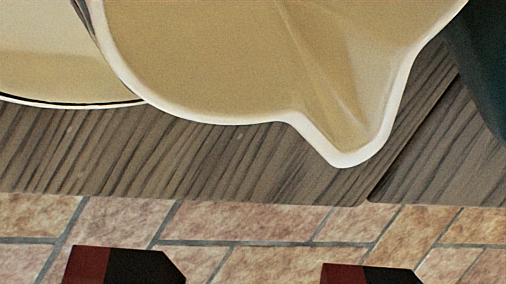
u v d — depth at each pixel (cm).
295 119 31.5
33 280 173.4
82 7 26.2
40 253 169.9
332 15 33.1
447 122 50.9
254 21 33.2
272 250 198.3
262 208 188.5
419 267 226.8
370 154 34.2
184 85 30.1
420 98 48.8
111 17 30.1
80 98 36.0
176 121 42.5
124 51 28.5
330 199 50.8
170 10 32.7
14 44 34.3
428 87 48.5
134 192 44.2
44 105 35.3
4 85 34.2
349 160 33.9
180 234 182.9
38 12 34.4
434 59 47.3
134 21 31.2
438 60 47.5
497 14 38.5
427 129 50.7
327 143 32.9
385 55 32.3
